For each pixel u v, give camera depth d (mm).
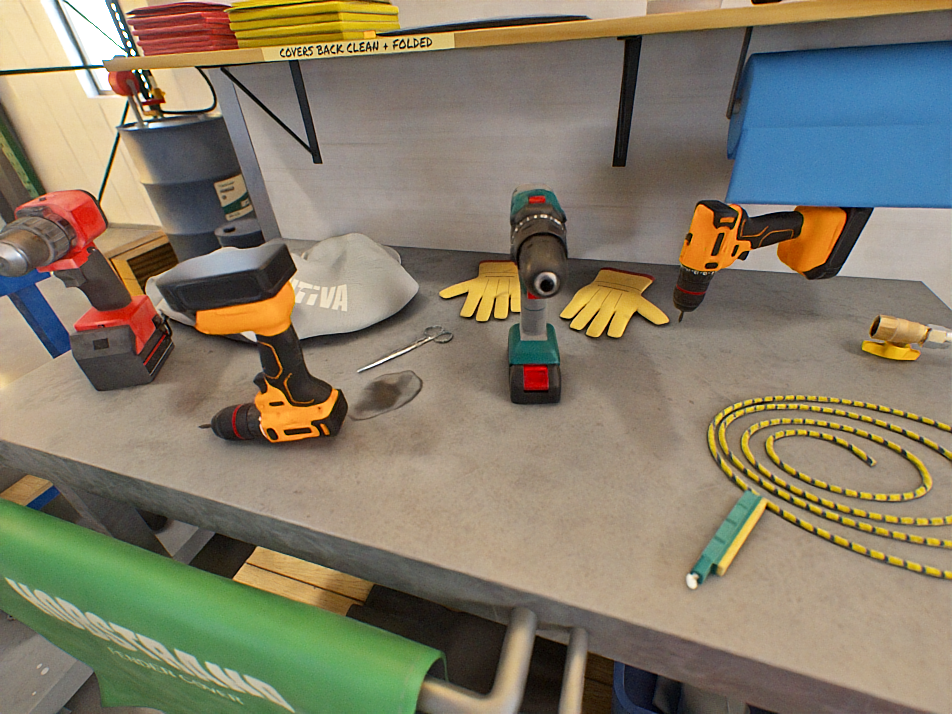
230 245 2569
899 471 466
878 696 317
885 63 512
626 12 718
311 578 1158
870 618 356
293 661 390
